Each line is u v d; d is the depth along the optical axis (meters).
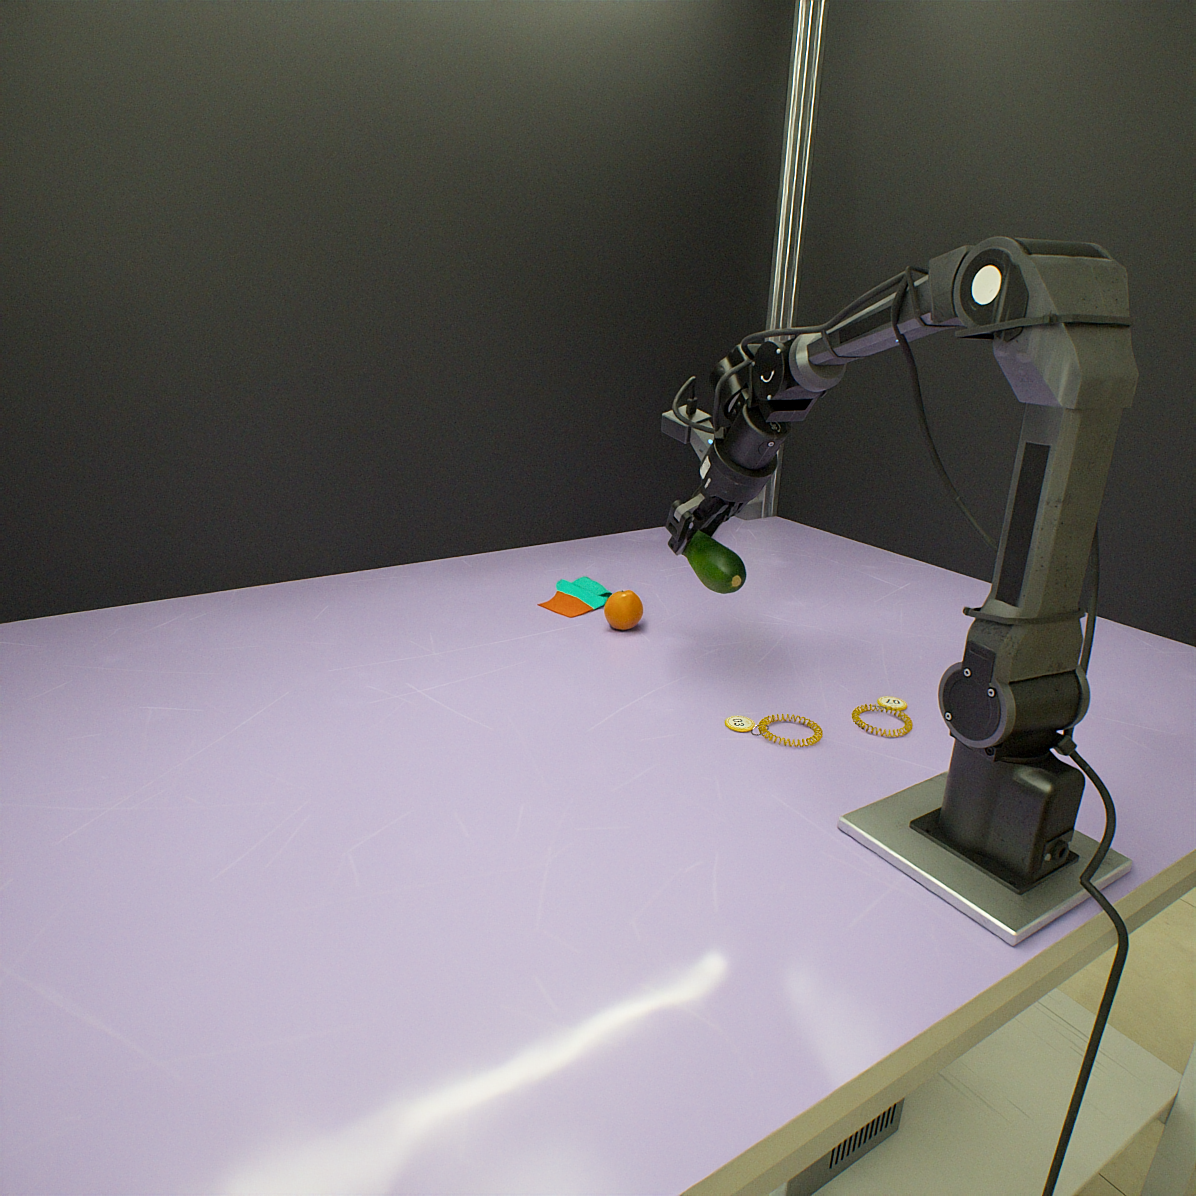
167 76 0.952
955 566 1.327
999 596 0.570
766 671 0.950
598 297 1.335
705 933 0.552
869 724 0.835
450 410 1.258
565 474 1.403
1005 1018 0.572
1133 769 0.765
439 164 1.141
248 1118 0.420
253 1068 0.447
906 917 0.571
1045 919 0.561
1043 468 0.527
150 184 0.974
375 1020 0.479
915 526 1.379
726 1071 0.453
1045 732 0.594
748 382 0.842
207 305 1.043
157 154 0.969
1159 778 0.751
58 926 0.543
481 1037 0.470
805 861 0.626
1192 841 0.662
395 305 1.167
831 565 1.348
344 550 1.236
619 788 0.714
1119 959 0.553
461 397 1.262
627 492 1.485
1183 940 1.717
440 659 0.959
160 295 1.013
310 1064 0.450
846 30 1.335
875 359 1.392
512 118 1.176
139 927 0.544
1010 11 1.116
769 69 1.377
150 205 0.980
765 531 1.541
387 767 0.736
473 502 1.326
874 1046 0.470
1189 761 0.781
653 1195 0.389
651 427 1.470
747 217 1.443
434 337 1.211
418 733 0.795
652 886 0.595
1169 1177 1.138
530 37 1.155
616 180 1.290
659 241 1.364
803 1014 0.490
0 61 0.873
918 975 0.521
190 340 1.045
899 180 1.299
